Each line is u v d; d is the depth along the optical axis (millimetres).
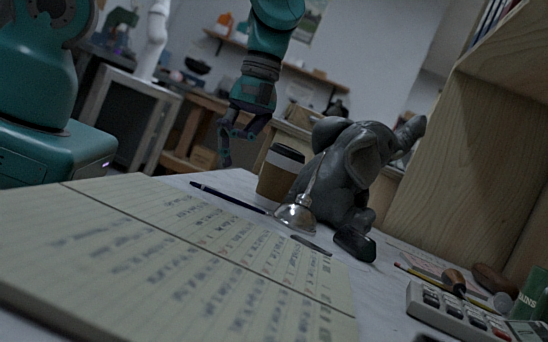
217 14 5100
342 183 945
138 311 288
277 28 759
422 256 1097
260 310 367
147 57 2906
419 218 1216
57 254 316
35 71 658
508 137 1180
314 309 419
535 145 1172
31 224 345
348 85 4920
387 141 980
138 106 4023
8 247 297
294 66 4755
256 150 5076
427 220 1213
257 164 1319
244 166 5099
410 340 488
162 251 402
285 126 1282
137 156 3216
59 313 257
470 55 1029
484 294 901
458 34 6281
